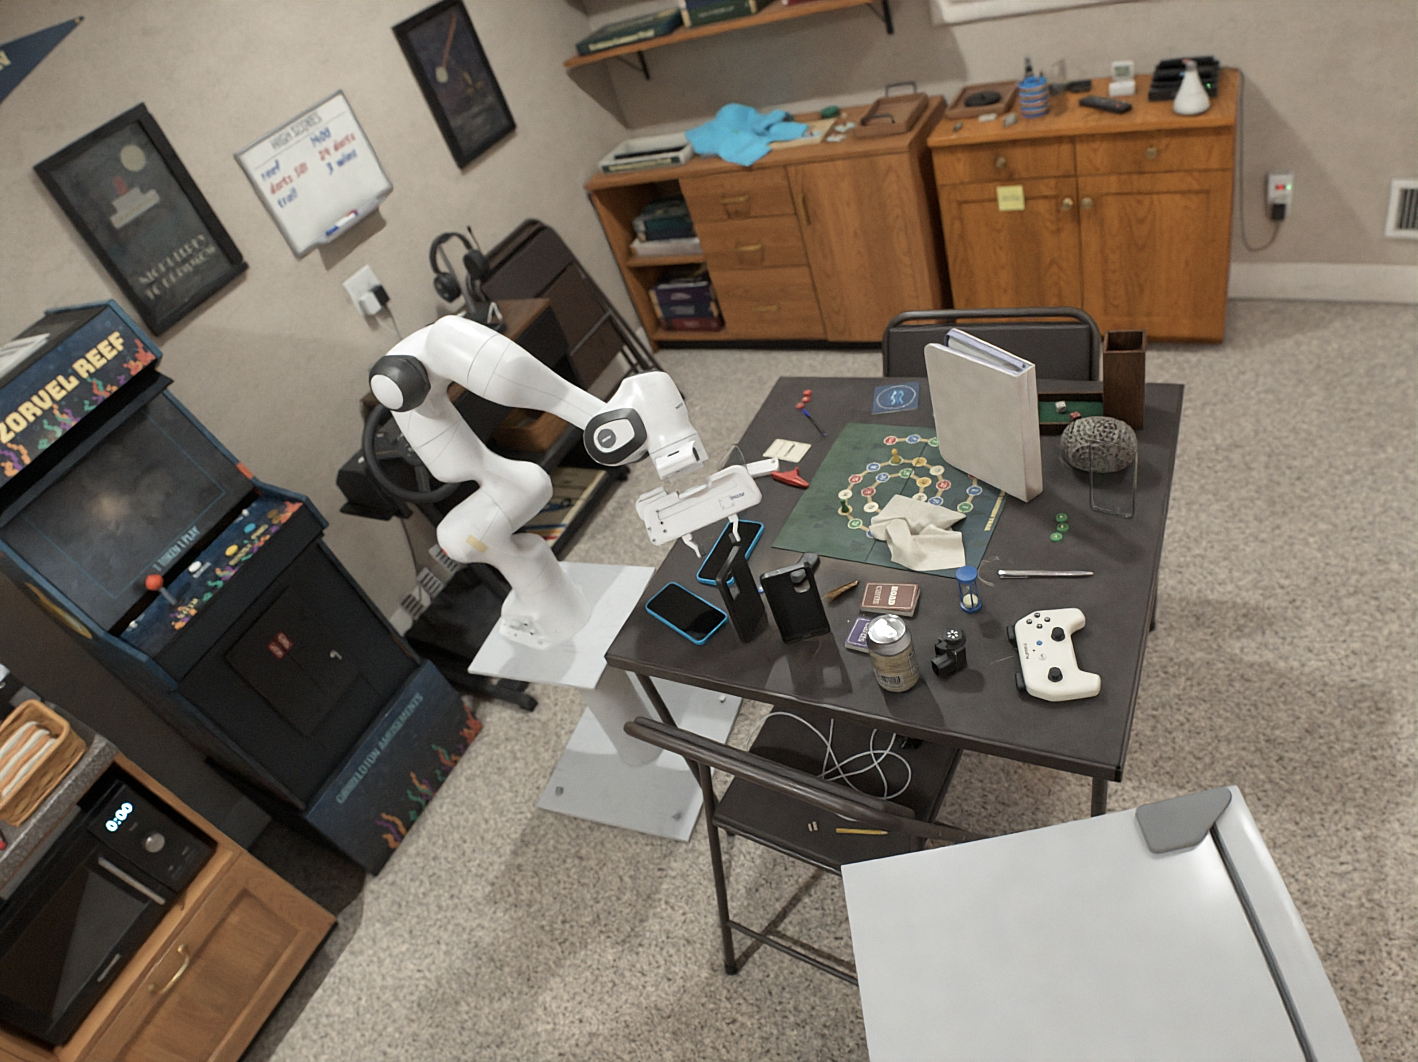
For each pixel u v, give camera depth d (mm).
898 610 1395
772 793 1529
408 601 2674
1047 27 2521
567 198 3268
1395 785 1571
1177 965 790
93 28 1820
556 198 3219
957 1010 830
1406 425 2190
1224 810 880
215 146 2126
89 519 1673
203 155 2104
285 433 2419
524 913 2020
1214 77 2262
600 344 3220
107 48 1857
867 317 3115
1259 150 2467
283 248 2336
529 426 2803
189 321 2143
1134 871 869
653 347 3781
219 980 1782
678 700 2326
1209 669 1902
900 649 1224
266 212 2277
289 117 2287
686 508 1421
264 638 1904
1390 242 2444
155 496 1764
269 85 2221
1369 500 2066
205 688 1802
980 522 1489
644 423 1388
